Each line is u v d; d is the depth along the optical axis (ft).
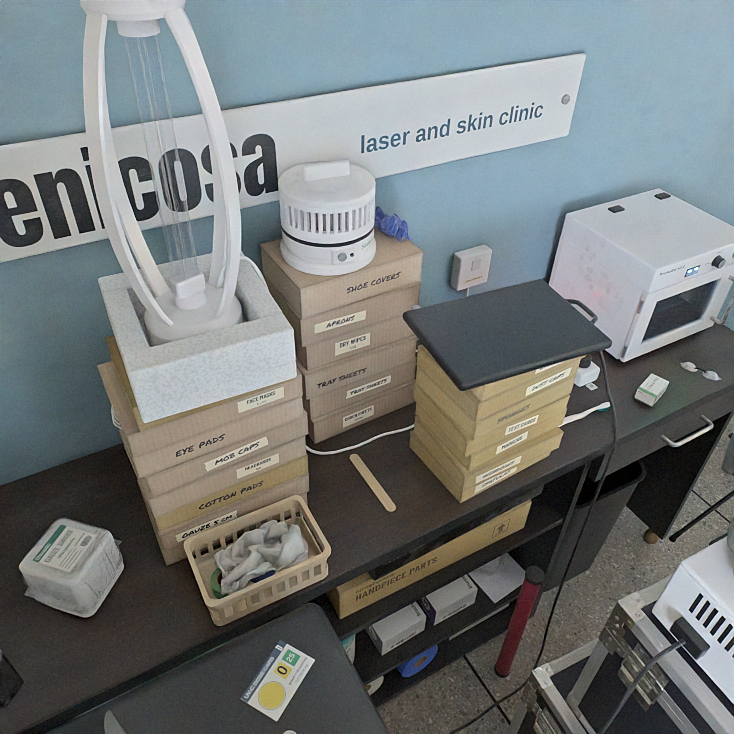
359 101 3.463
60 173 2.922
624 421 4.325
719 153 5.593
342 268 3.402
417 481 3.894
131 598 3.275
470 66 3.803
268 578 3.118
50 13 2.640
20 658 3.032
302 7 3.127
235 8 2.980
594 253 4.631
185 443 2.937
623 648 3.289
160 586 3.329
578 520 5.299
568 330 3.336
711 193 5.897
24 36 2.641
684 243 4.464
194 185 3.273
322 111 3.389
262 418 3.094
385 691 5.172
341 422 4.116
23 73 2.714
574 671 4.135
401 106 3.611
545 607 6.013
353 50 3.384
